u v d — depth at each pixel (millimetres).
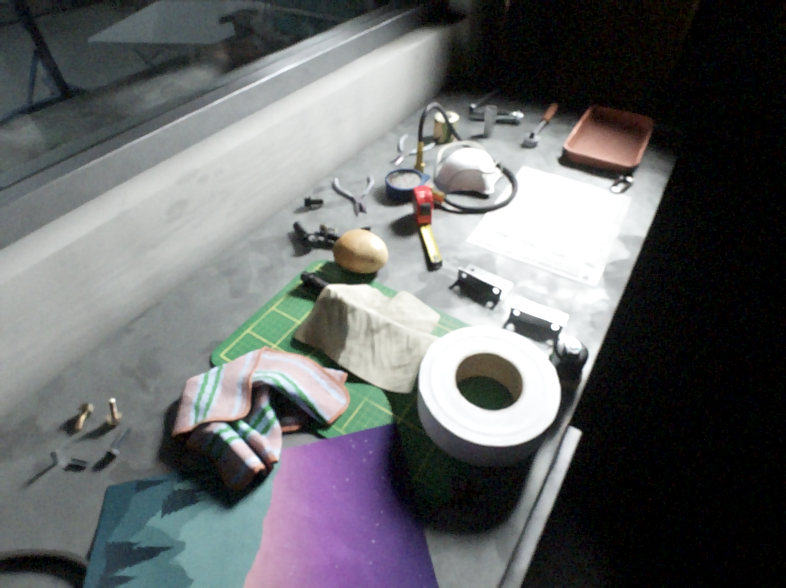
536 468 491
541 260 722
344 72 887
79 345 595
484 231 774
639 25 1713
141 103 1157
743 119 2706
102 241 566
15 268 502
